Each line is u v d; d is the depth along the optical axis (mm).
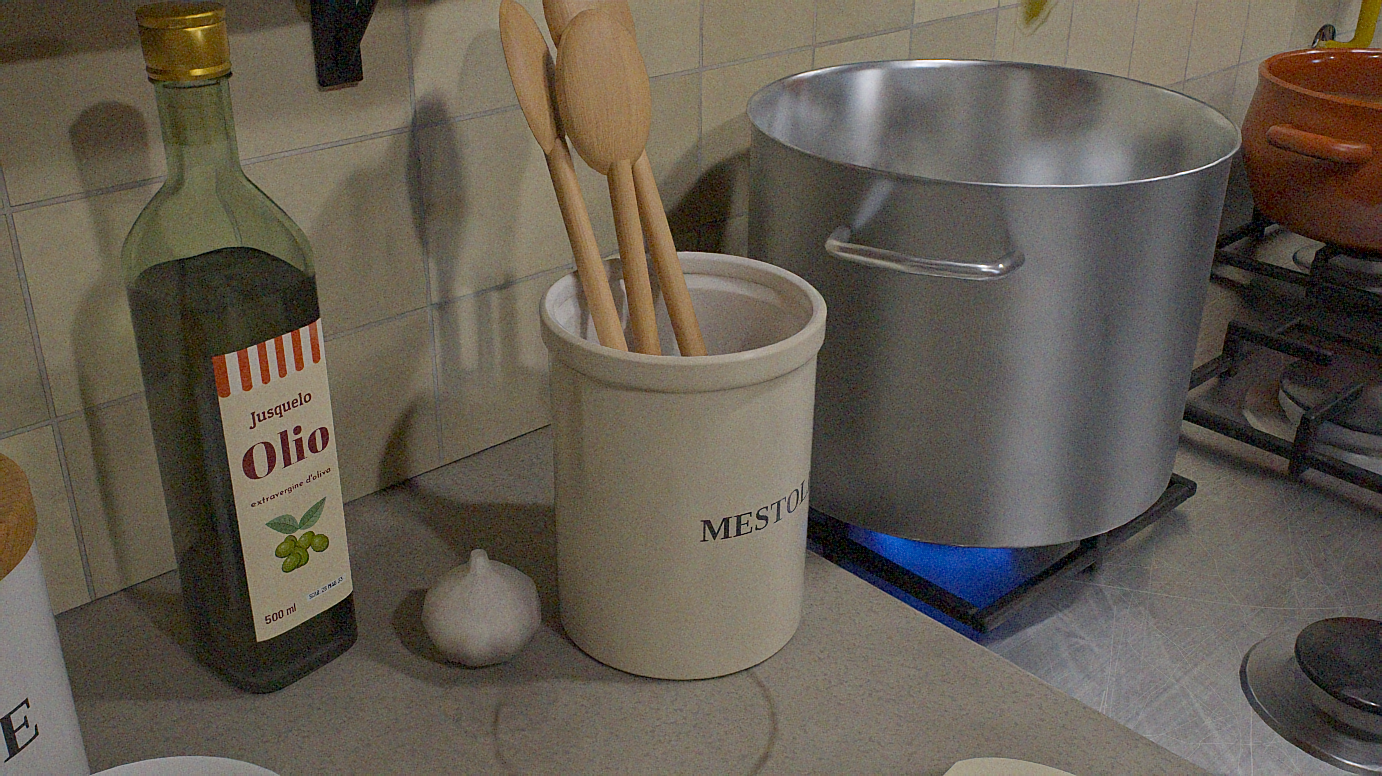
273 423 551
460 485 765
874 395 688
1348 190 1078
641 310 625
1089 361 665
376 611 656
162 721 583
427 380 754
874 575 763
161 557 677
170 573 684
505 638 600
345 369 715
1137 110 803
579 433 575
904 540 796
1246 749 636
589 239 613
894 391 681
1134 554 784
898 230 646
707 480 564
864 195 649
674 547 578
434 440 772
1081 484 698
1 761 479
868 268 663
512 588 608
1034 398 668
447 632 599
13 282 584
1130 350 672
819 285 687
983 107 857
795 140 823
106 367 625
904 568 739
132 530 662
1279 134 1078
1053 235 631
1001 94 851
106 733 576
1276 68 1200
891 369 677
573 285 618
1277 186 1132
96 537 650
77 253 599
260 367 539
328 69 645
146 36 495
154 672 613
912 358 669
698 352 632
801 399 579
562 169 612
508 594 606
